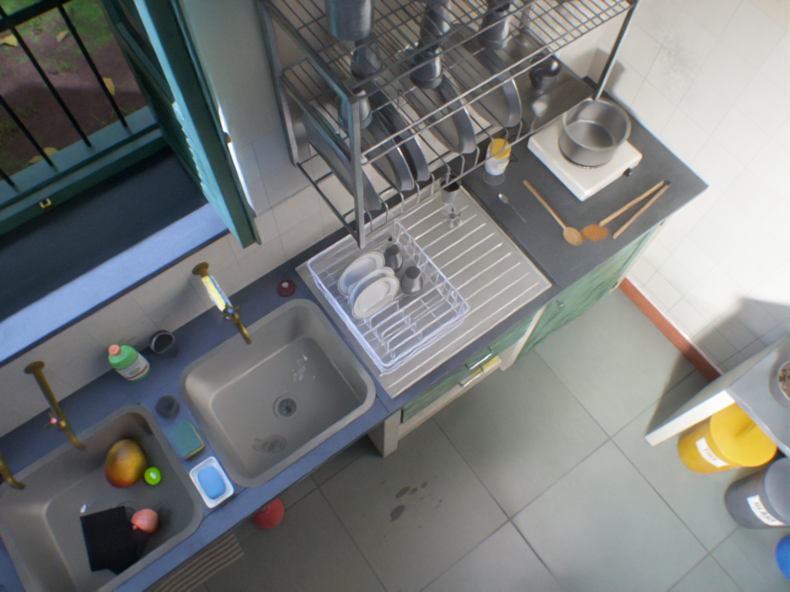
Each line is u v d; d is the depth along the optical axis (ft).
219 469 6.160
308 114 4.616
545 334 9.243
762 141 6.582
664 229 8.556
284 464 6.184
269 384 7.274
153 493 6.793
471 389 9.467
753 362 7.456
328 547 8.588
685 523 8.700
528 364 9.621
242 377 7.308
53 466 6.314
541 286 6.951
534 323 8.102
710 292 8.478
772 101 6.247
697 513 8.752
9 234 5.849
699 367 9.509
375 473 8.979
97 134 6.052
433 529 8.677
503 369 9.514
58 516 6.701
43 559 6.182
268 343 7.154
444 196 7.205
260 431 7.057
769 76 6.131
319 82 5.196
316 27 4.712
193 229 5.866
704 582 8.403
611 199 7.410
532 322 7.962
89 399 6.464
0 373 5.536
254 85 4.781
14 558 5.849
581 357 9.664
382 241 7.085
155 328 6.508
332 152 4.899
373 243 7.171
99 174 5.990
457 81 5.763
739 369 7.952
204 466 6.177
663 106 7.419
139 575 5.802
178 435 6.210
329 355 7.356
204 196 6.010
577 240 7.169
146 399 6.463
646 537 8.629
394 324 6.421
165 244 5.803
